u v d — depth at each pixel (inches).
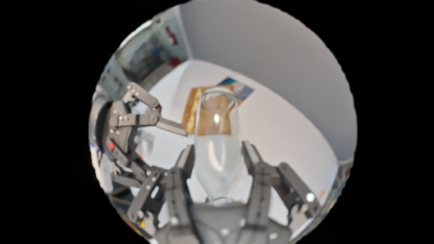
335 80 4.25
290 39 6.52
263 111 18.56
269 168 2.34
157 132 18.95
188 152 3.34
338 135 9.13
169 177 2.18
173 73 27.61
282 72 14.12
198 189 14.13
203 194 13.75
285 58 10.93
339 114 7.05
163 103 22.10
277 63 13.23
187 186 2.66
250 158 2.88
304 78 10.98
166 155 16.79
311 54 5.70
